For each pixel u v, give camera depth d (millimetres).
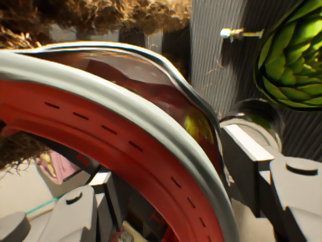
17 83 69
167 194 75
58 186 1809
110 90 62
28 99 71
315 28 164
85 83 63
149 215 149
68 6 193
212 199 72
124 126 65
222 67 334
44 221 59
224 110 359
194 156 67
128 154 70
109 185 66
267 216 59
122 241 1621
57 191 1817
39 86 67
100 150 72
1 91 75
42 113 73
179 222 83
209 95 368
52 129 76
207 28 328
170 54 358
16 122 84
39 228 57
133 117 63
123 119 65
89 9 202
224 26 311
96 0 205
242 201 406
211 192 72
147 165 71
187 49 364
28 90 68
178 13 263
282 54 178
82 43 105
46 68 64
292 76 175
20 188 1546
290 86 185
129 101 62
